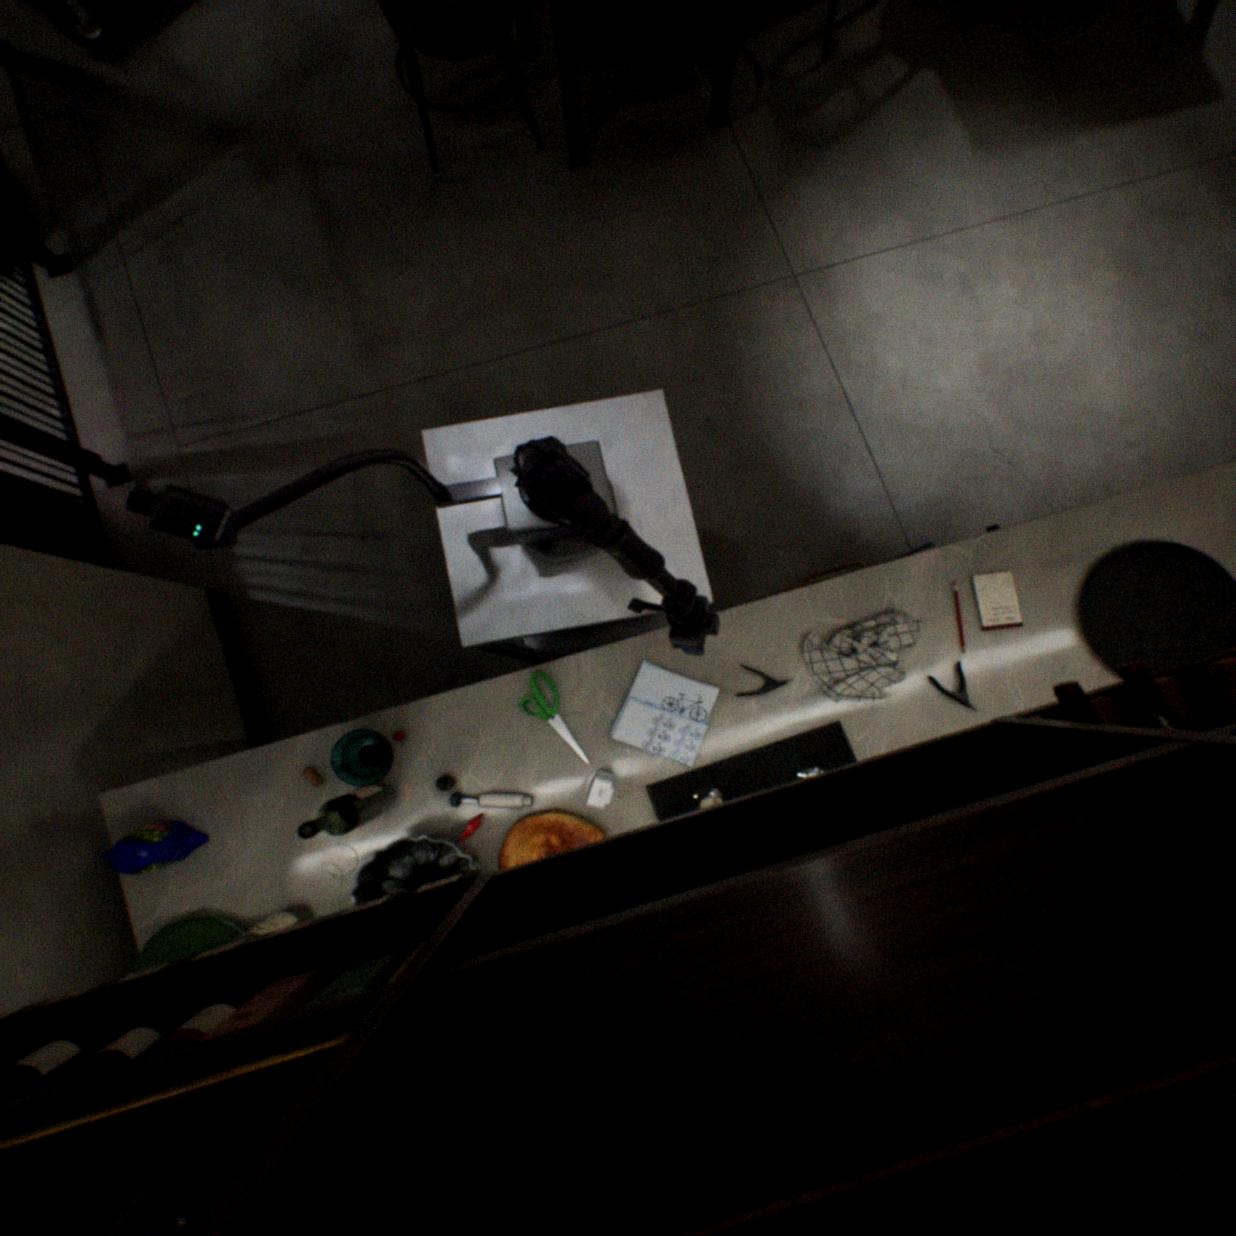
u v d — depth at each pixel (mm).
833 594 1342
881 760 838
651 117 2504
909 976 523
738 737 1306
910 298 2408
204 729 1949
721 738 1306
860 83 2519
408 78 2529
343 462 902
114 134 2503
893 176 2470
